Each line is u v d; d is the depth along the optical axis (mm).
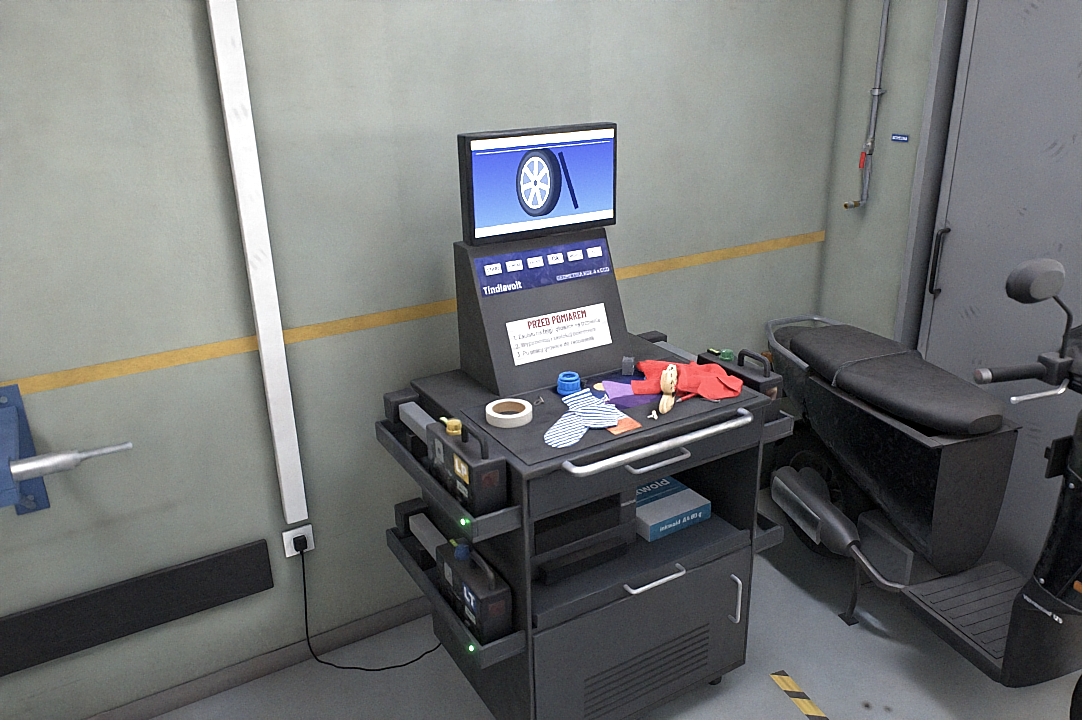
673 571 2095
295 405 2318
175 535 2251
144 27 1871
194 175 2013
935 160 2685
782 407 3399
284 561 2442
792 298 3238
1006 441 2302
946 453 2230
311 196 2172
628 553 2153
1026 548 2641
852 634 2633
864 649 2568
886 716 2317
